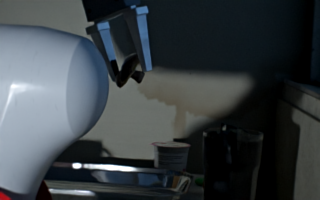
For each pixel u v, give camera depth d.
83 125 0.832
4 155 0.823
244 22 1.730
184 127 1.747
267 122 1.750
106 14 1.323
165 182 1.557
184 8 1.725
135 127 1.745
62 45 0.821
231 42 1.734
